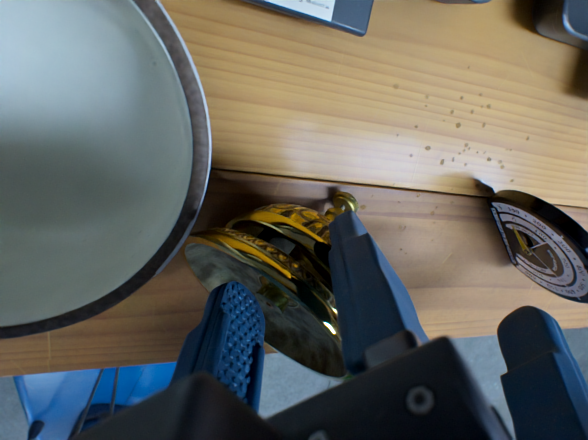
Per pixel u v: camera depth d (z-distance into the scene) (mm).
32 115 135
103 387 843
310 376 1418
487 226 251
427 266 245
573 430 118
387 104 194
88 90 137
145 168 151
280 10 139
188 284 192
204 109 99
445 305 265
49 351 181
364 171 204
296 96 177
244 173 182
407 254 235
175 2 148
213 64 160
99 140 144
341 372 153
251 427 51
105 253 137
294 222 141
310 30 168
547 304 306
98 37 131
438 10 185
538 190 255
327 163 194
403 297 103
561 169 255
